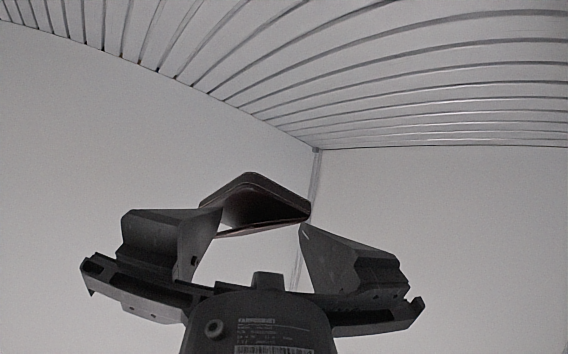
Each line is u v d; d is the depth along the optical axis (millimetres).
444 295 386
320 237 128
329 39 250
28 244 207
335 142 668
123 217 75
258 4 207
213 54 322
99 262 71
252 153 587
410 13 167
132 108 364
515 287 258
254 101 495
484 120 300
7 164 176
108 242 336
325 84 364
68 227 277
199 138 478
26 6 102
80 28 215
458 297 358
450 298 372
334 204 693
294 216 163
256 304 57
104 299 315
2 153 165
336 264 106
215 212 133
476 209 383
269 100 471
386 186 578
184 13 224
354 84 350
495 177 358
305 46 274
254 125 587
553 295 169
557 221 210
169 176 433
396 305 86
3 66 131
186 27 254
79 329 257
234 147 547
